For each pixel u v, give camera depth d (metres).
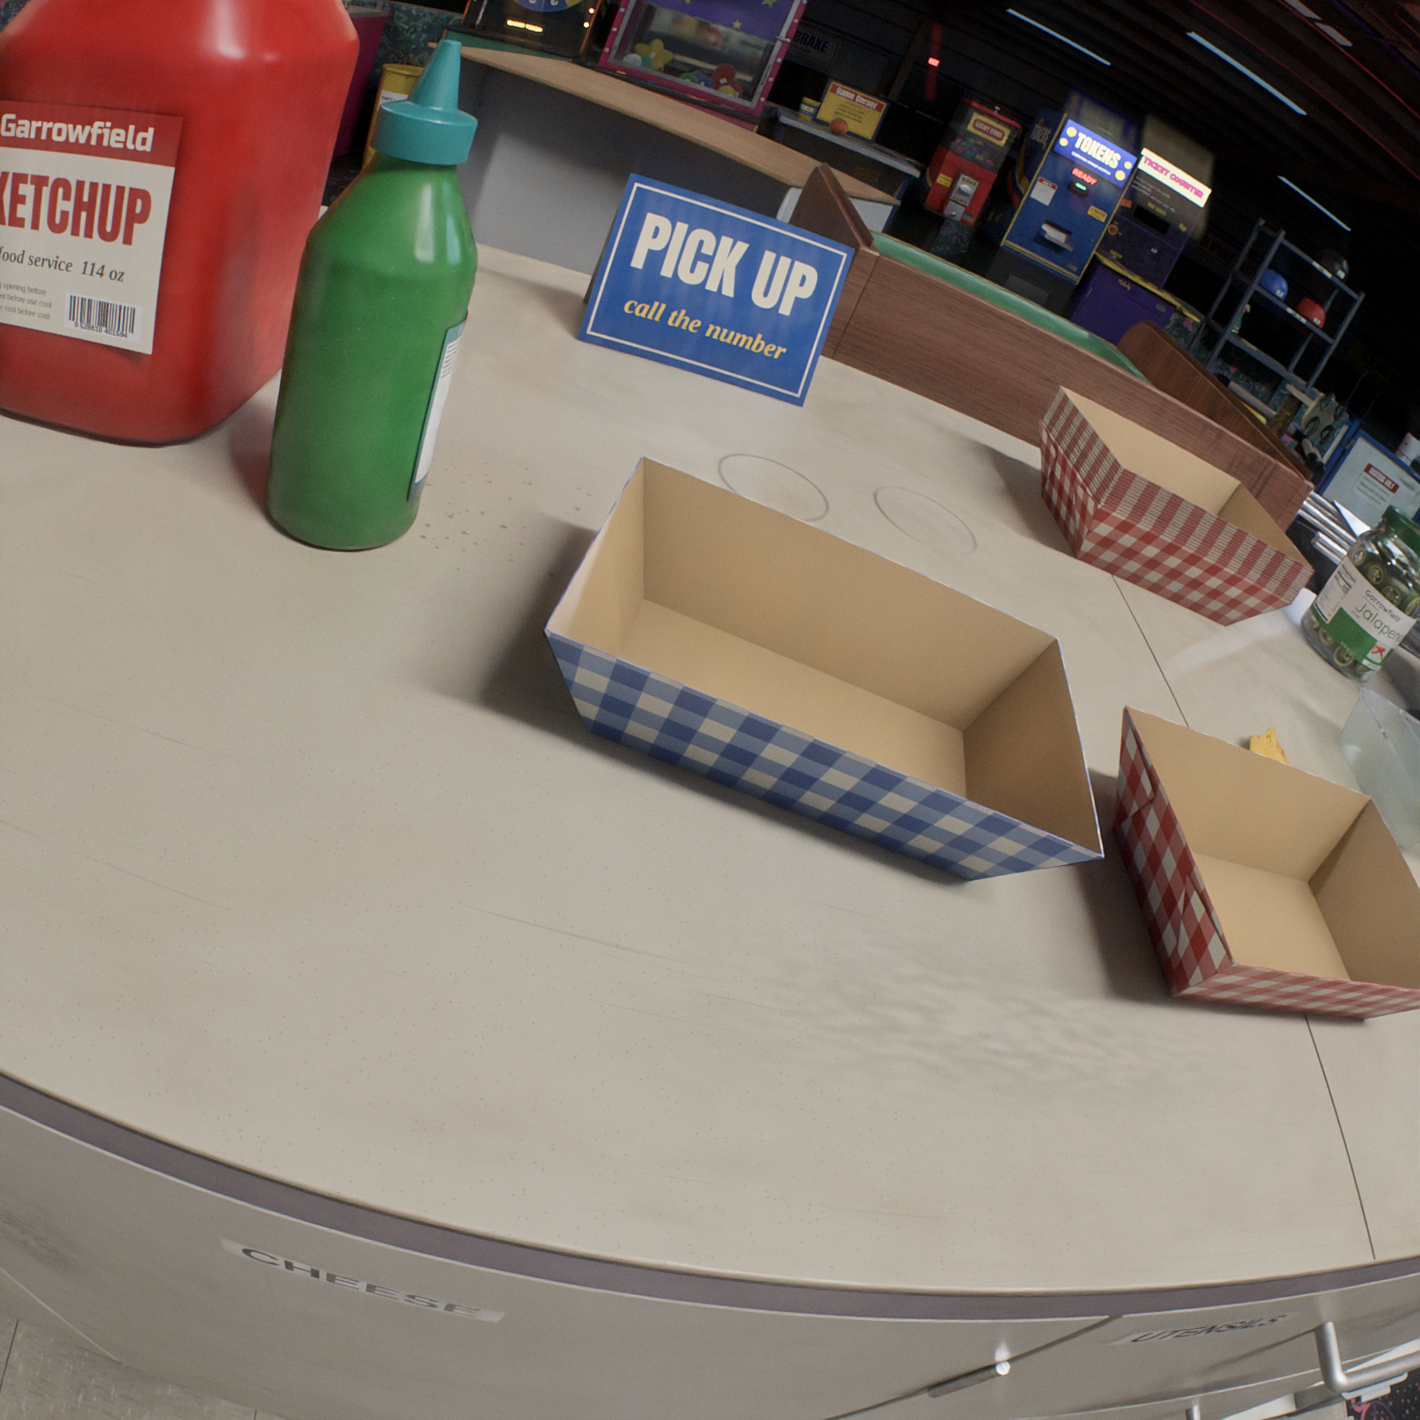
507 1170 0.202
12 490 0.298
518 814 0.282
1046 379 0.829
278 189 0.317
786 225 0.551
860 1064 0.257
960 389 0.844
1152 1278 0.227
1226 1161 0.268
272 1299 0.279
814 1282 0.204
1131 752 0.357
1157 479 0.646
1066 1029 0.292
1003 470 0.661
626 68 3.583
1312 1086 0.308
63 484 0.311
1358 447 5.382
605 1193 0.206
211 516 0.328
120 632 0.272
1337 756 0.544
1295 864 0.408
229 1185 0.190
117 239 0.278
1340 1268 0.246
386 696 0.296
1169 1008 0.315
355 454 0.311
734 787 0.320
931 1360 0.280
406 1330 0.281
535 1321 0.249
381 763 0.276
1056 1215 0.237
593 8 3.620
